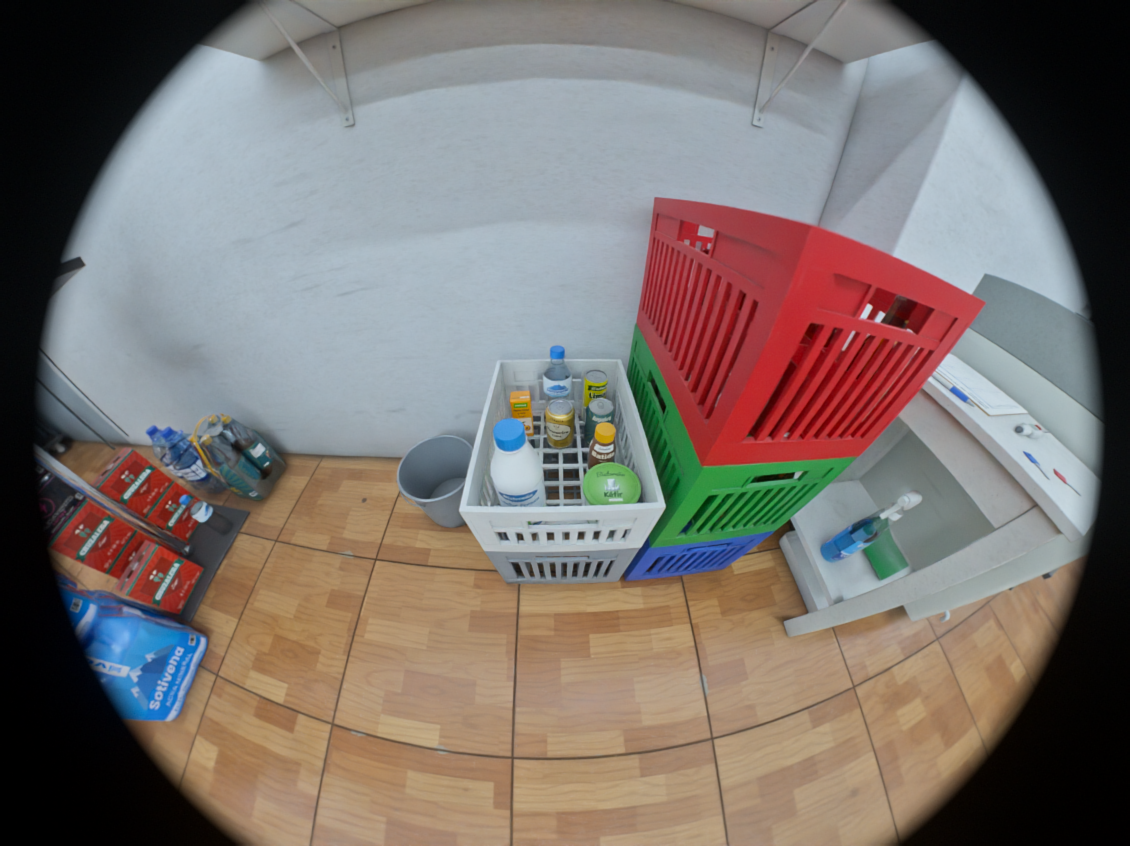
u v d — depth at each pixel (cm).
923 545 46.4
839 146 31.4
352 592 62.0
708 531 48.1
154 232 30.1
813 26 16.1
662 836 27.1
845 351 20.5
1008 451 16.5
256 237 39.9
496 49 25.3
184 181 26.2
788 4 14.1
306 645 49.4
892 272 14.2
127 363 52.8
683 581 68.7
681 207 32.0
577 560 54.4
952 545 38.6
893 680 39.8
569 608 64.4
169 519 53.9
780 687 46.1
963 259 26.4
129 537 39.1
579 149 38.0
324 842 19.8
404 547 73.6
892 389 23.4
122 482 39.5
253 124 24.6
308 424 84.0
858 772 27.6
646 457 45.5
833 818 22.4
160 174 22.8
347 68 23.2
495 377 60.9
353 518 78.5
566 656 55.9
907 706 34.0
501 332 64.6
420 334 63.5
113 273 31.4
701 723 43.3
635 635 59.3
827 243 13.7
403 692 46.6
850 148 30.0
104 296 34.1
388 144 34.0
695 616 61.7
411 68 25.6
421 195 41.6
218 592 52.1
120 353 49.1
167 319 46.6
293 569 63.3
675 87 29.6
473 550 74.8
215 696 33.0
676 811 30.5
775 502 41.2
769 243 17.6
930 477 46.9
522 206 45.1
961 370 31.9
